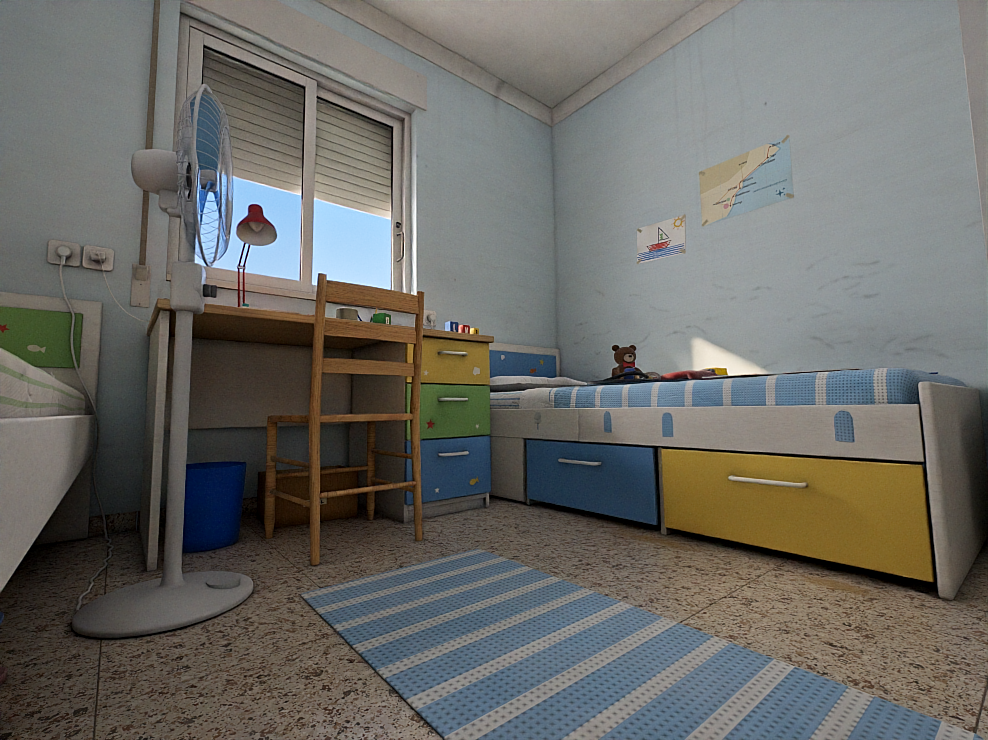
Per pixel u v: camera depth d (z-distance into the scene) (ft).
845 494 3.714
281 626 2.981
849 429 3.709
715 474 4.525
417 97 8.438
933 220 5.607
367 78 7.824
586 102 9.985
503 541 4.819
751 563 4.048
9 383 1.550
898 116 5.910
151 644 2.772
